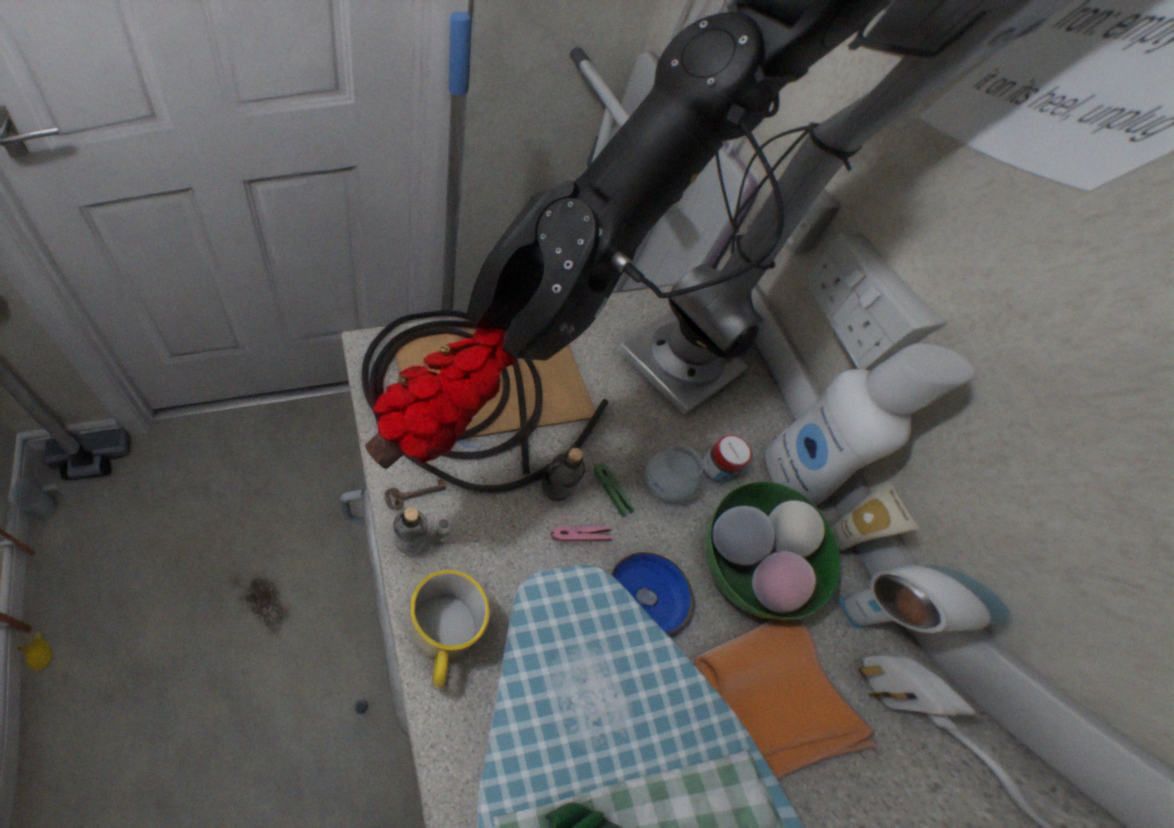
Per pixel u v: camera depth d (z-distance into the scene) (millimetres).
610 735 561
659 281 1079
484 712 656
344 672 1516
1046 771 628
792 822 517
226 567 1656
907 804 603
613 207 421
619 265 433
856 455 626
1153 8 527
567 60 1047
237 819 1348
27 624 1563
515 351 467
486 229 1384
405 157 1260
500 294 477
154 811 1353
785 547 667
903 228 619
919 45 485
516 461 806
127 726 1455
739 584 711
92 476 1801
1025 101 554
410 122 1185
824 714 624
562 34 1000
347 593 1614
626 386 861
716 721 560
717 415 834
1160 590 549
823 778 607
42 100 1015
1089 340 533
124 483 1788
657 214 426
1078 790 625
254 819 1348
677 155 397
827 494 708
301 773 1402
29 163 1108
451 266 1089
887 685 632
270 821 1346
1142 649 568
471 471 800
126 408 1742
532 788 540
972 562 618
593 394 855
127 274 1423
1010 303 558
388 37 1032
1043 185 545
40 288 1295
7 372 1372
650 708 571
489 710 657
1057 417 550
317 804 1366
